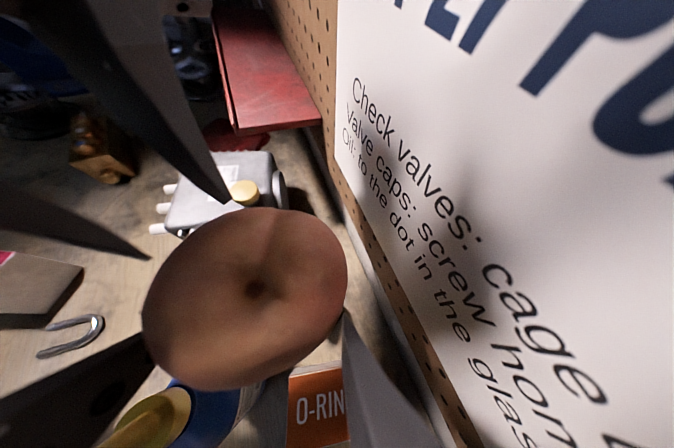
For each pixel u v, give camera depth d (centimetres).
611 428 5.8
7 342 25.7
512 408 9.3
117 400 6.4
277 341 6.2
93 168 35.9
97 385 5.9
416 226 12.3
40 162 39.3
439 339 13.8
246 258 6.5
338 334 31.4
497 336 8.8
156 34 6.5
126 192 38.6
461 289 10.1
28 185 36.6
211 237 6.4
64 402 5.2
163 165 43.0
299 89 27.8
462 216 8.6
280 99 25.9
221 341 5.6
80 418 5.6
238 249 6.5
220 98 57.8
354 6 11.5
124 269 31.8
